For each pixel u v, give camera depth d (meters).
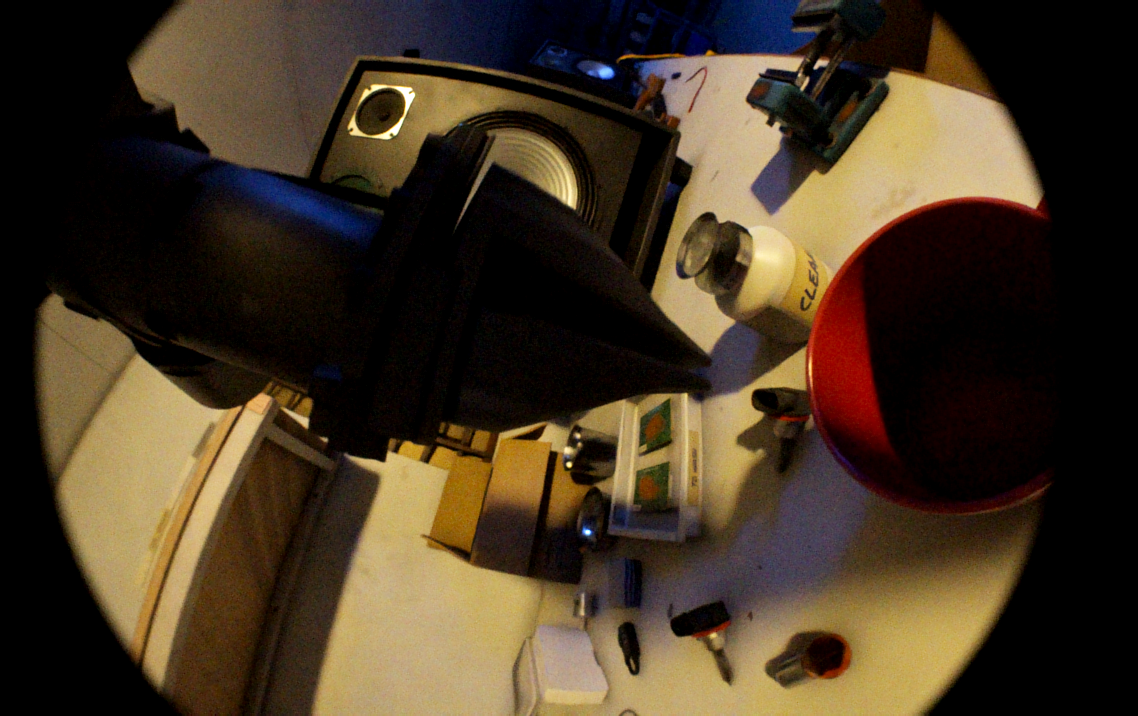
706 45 1.920
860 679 0.053
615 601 0.247
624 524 0.323
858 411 0.077
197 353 0.068
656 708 0.146
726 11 1.883
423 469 0.627
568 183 0.414
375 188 0.386
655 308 0.075
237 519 0.286
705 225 0.163
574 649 0.263
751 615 0.128
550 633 0.286
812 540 0.116
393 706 0.324
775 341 0.196
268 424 0.313
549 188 0.430
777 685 0.086
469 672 0.409
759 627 0.119
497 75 0.350
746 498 0.178
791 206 0.197
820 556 0.107
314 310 0.052
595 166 0.404
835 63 0.107
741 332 0.240
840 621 0.079
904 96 0.082
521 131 0.389
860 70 0.110
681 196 0.450
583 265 0.063
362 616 0.415
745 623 0.129
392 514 0.552
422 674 0.382
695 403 0.270
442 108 0.372
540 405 0.052
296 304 0.050
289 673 0.290
